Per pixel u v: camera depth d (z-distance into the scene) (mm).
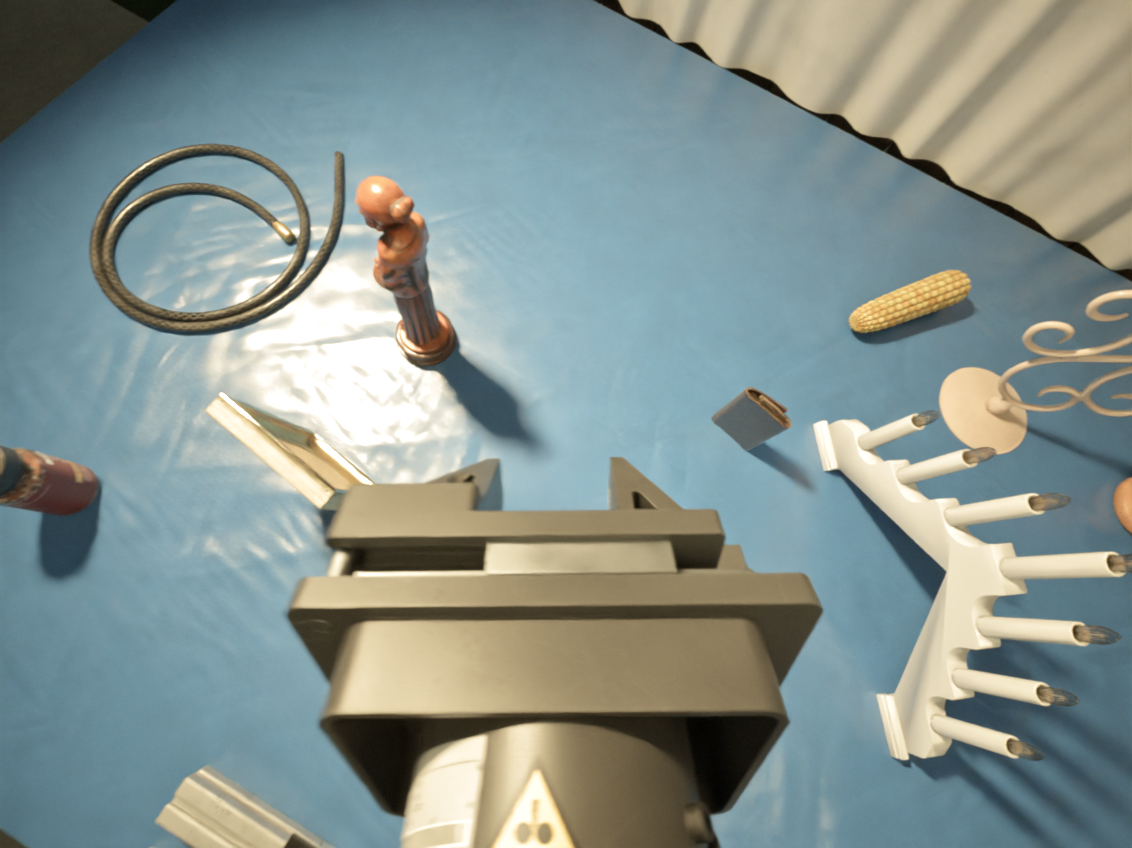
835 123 1139
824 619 631
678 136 824
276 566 587
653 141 816
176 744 530
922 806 583
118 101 739
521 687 94
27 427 602
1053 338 785
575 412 675
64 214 682
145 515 588
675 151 815
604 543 116
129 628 555
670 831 86
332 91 781
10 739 517
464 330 692
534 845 79
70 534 575
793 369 725
